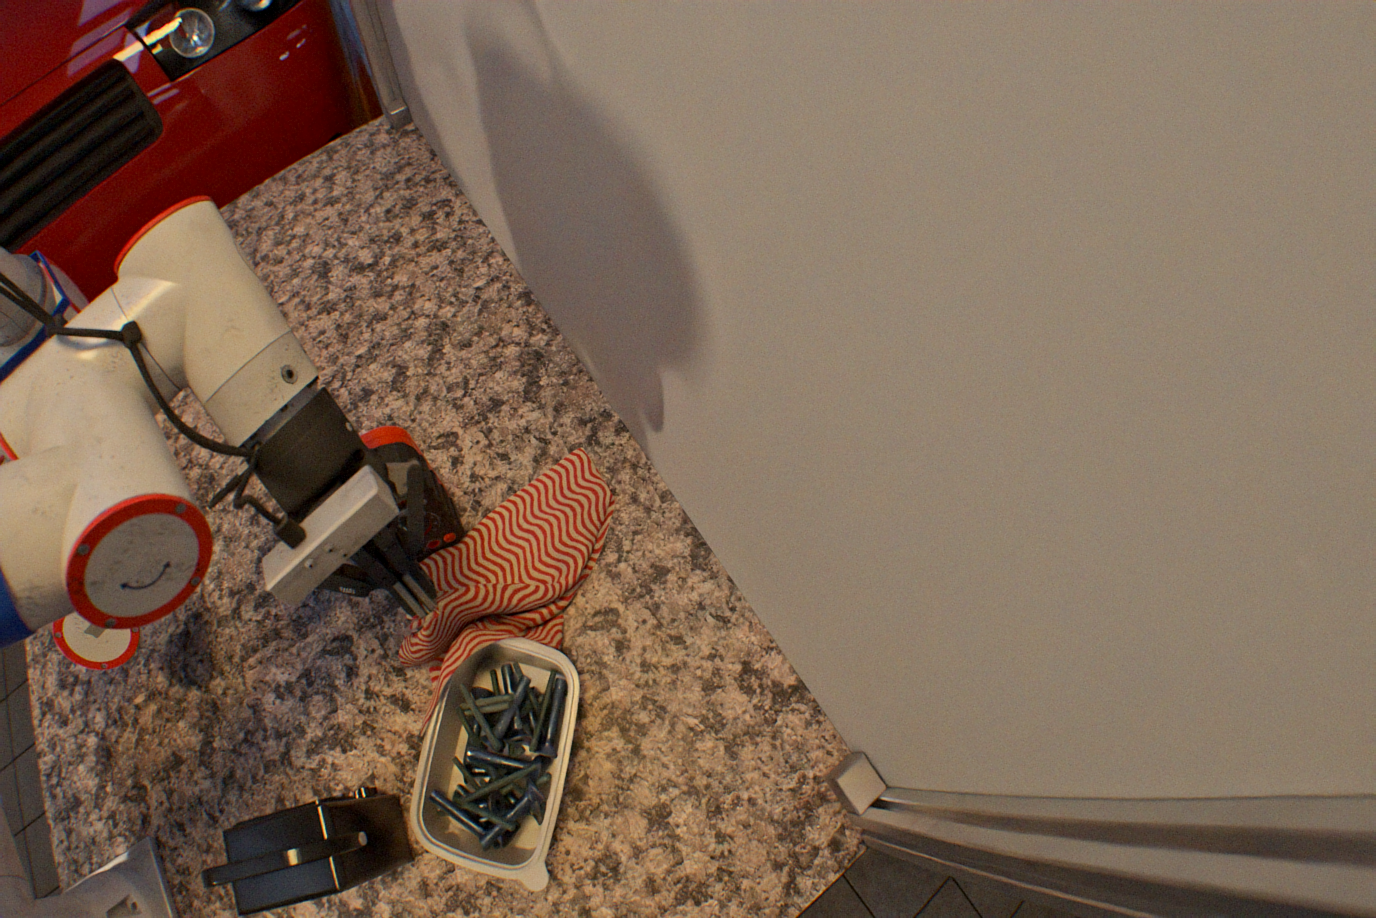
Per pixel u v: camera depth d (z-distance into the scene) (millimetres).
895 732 379
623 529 580
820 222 217
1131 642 159
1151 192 100
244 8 854
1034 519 184
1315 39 55
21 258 442
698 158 267
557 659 458
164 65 788
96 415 207
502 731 440
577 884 433
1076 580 175
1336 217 64
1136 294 115
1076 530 167
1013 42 112
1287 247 75
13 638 159
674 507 591
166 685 485
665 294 380
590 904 426
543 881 383
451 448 618
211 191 954
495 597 462
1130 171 102
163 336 256
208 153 904
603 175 369
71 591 174
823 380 270
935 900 959
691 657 525
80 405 206
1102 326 129
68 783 422
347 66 1109
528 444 621
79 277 822
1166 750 155
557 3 297
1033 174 127
